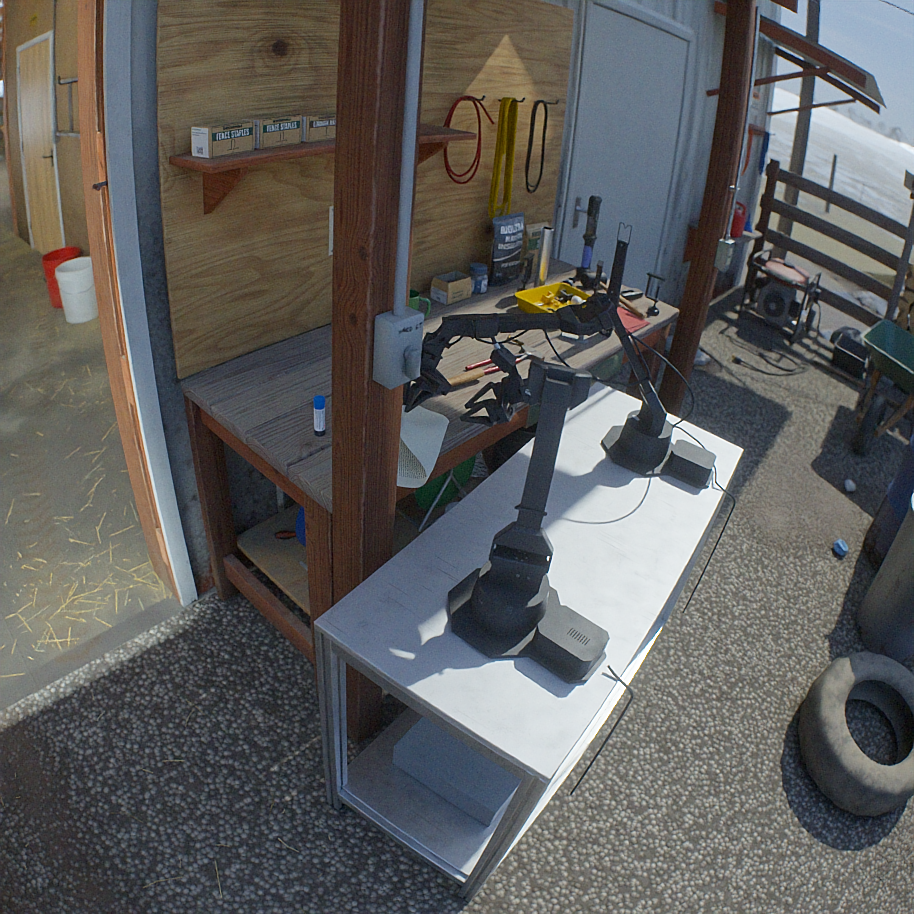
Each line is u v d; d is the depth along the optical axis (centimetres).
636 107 267.2
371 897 136.3
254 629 206.9
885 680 166.2
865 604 203.1
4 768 151.0
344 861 144.6
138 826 145.7
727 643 205.0
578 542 128.6
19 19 386.8
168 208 139.7
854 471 295.9
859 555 241.0
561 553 125.9
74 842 137.3
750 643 204.4
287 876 139.6
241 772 164.3
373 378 105.2
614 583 119.5
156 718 175.5
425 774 146.5
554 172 240.6
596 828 152.0
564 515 135.1
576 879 139.4
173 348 165.8
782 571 234.1
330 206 173.8
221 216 151.4
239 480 206.7
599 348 194.5
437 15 161.2
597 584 119.3
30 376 332.7
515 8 179.5
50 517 241.9
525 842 149.8
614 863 142.4
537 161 229.5
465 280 213.0
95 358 349.8
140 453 181.4
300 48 139.4
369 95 79.1
